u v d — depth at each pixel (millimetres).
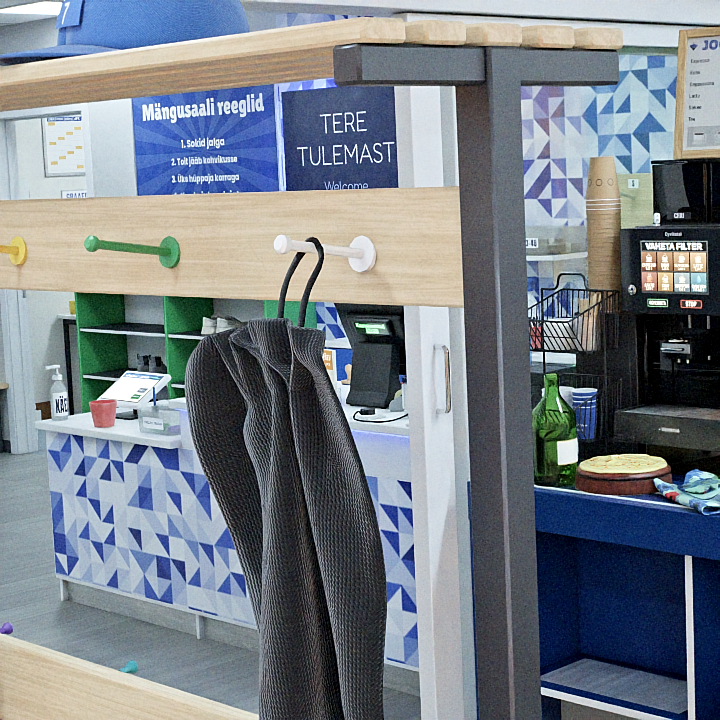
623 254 4007
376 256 1404
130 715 1751
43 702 1873
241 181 8359
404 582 5162
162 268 1619
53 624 6276
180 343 8501
